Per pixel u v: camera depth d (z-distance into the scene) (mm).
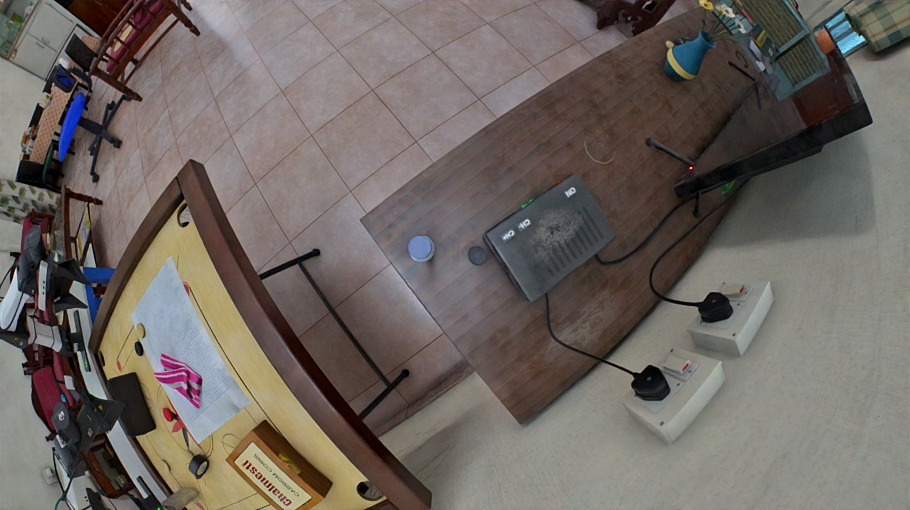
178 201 391
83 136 1081
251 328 369
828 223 183
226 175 1053
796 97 188
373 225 490
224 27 1115
